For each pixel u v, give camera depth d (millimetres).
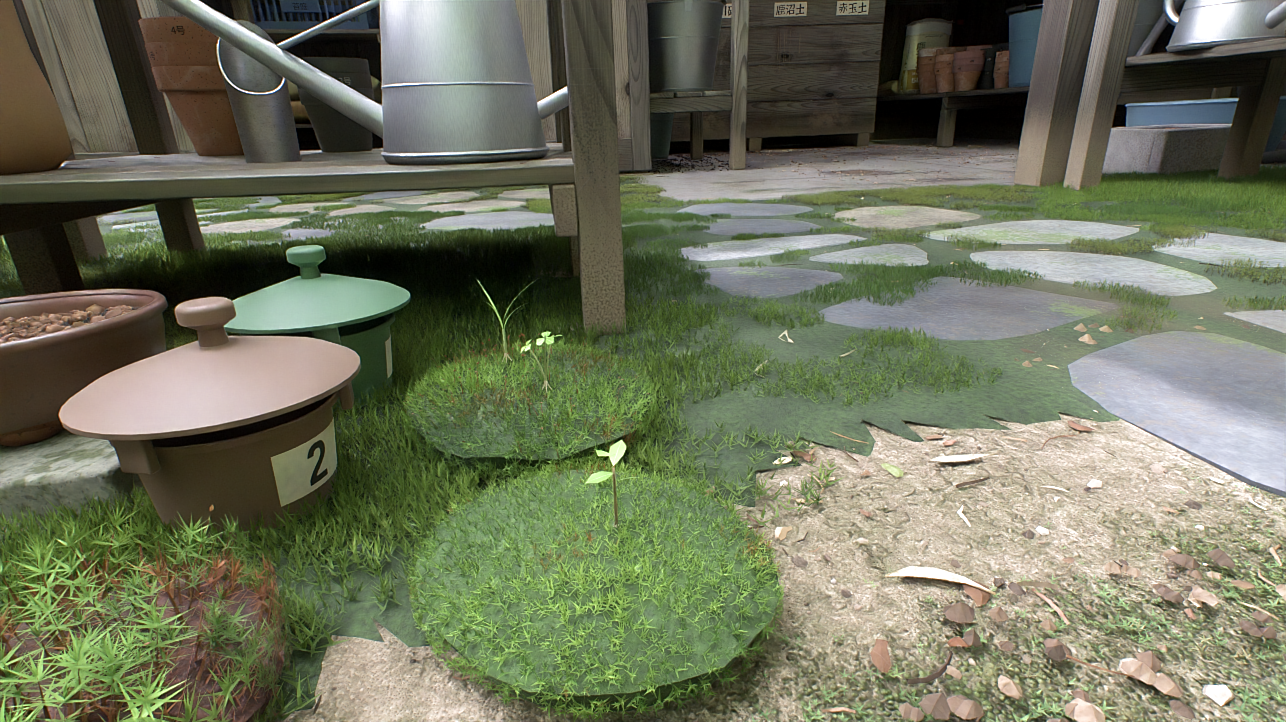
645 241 1008
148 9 1834
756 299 657
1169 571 275
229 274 810
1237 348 494
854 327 576
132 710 169
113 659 175
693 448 376
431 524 298
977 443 377
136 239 1163
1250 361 470
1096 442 374
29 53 604
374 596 268
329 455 333
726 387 459
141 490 334
